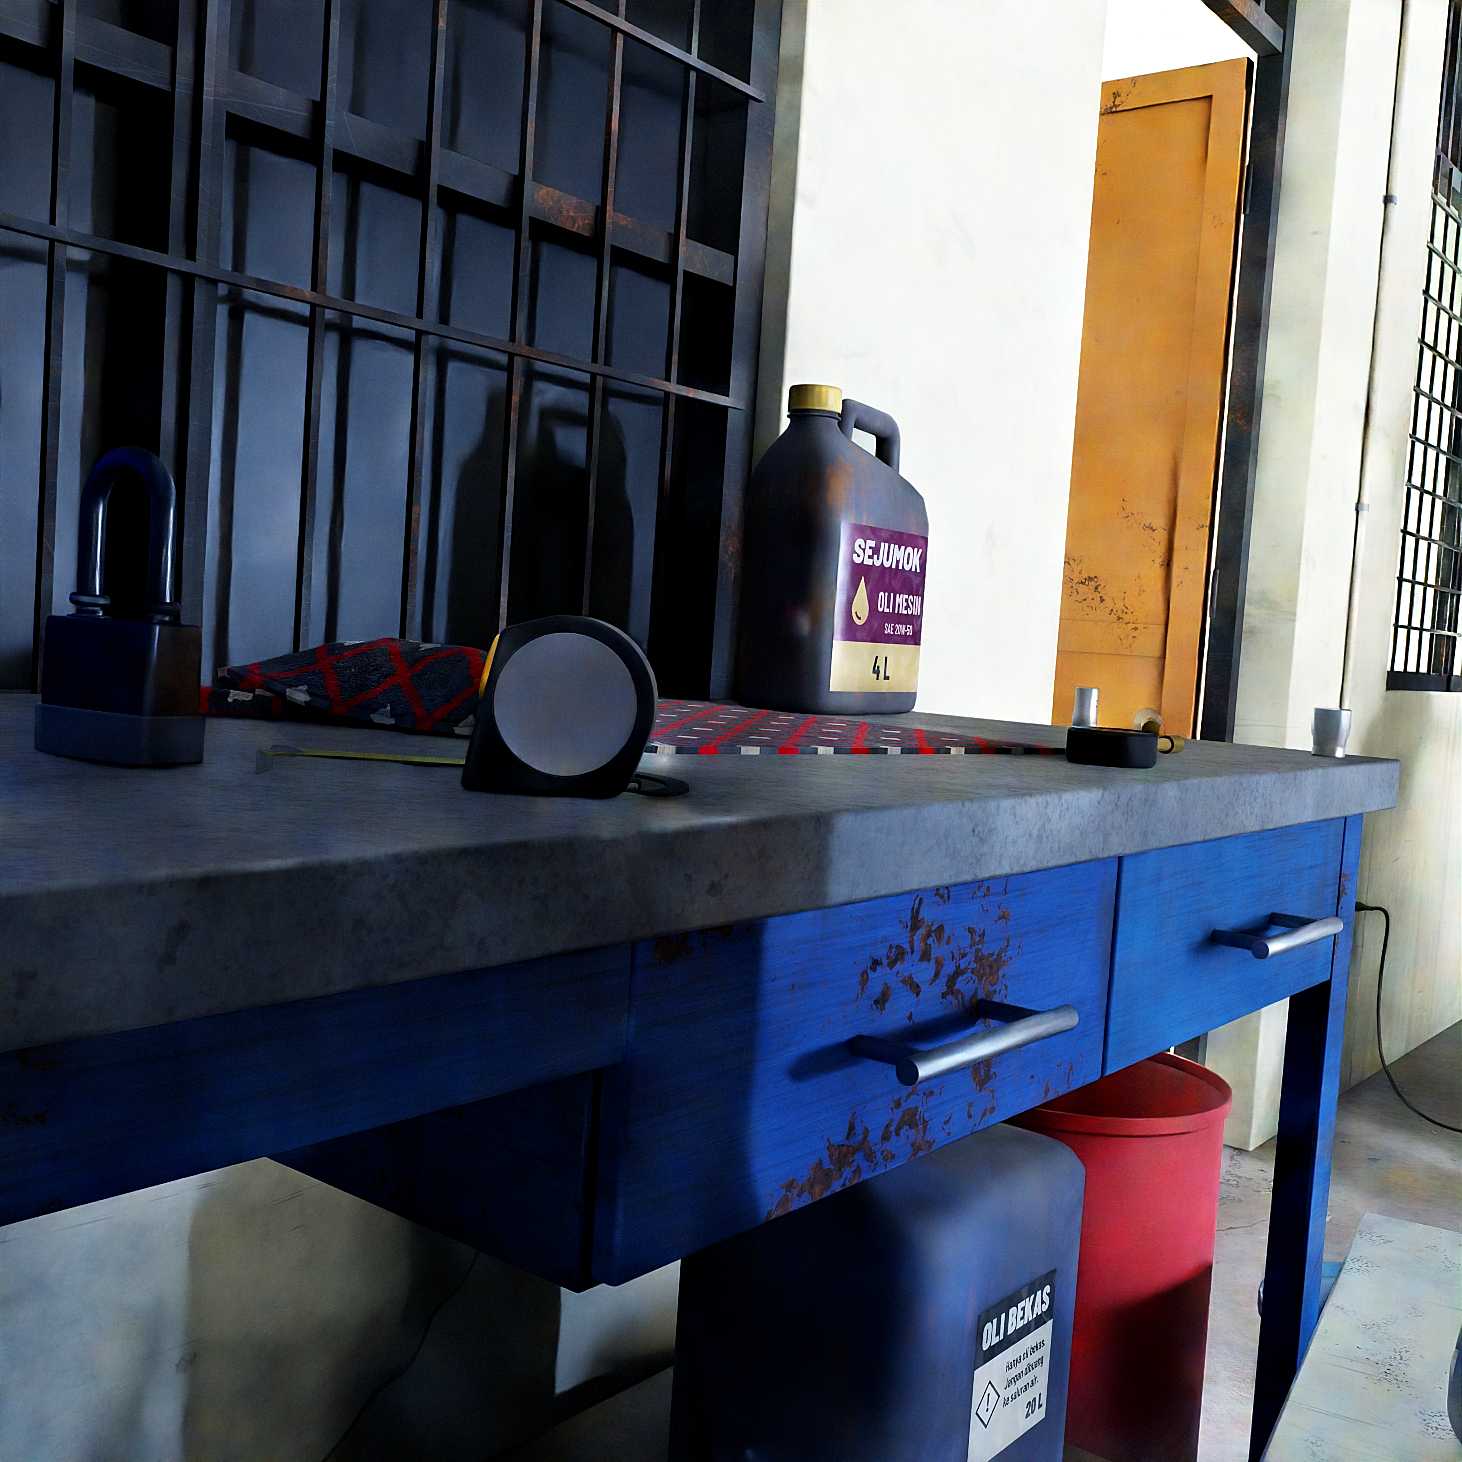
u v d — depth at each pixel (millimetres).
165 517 616
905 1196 1089
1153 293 2966
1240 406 2894
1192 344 2911
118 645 612
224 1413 1163
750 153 1569
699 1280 1169
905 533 1419
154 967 389
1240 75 2852
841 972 673
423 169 1255
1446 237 3504
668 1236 594
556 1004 534
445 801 568
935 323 1805
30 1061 387
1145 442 2978
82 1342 1066
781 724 1104
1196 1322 1620
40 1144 391
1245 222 2886
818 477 1329
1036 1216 1175
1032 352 1992
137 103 1105
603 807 581
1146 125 2973
